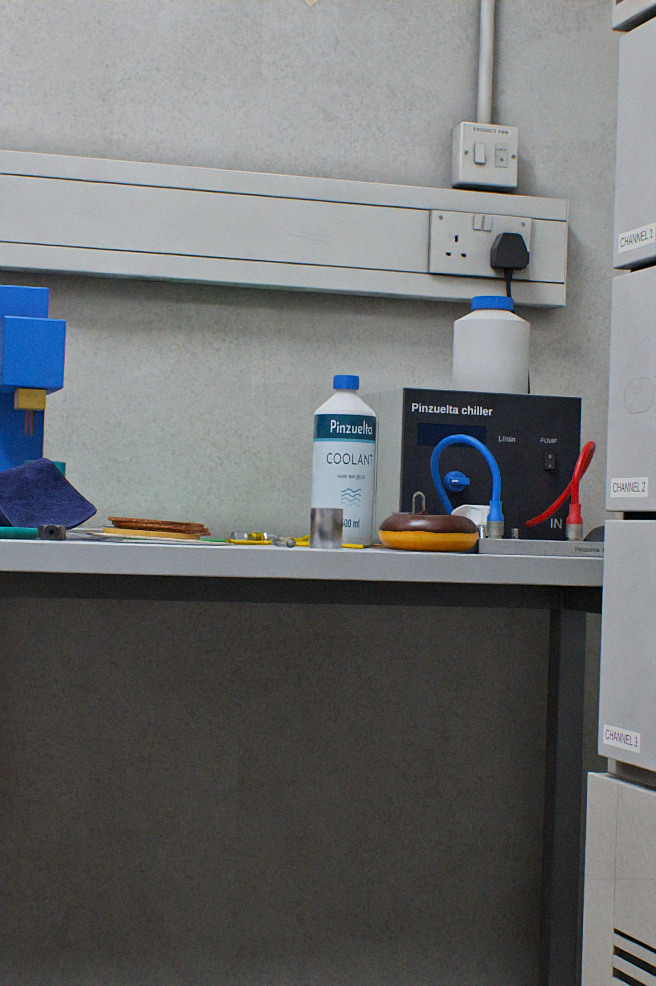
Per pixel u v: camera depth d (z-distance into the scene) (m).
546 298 2.580
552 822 2.546
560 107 2.643
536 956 2.617
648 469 1.491
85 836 2.442
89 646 2.447
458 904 2.585
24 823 2.421
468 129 2.561
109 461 2.457
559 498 2.289
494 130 2.571
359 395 2.454
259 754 2.509
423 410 2.284
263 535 2.124
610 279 2.661
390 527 1.916
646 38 1.525
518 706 2.614
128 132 2.470
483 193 2.556
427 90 2.587
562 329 2.639
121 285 2.465
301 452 2.531
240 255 2.460
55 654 2.434
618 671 1.530
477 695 2.597
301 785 2.525
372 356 2.560
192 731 2.484
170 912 2.473
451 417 2.294
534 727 2.620
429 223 2.538
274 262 2.477
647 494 1.490
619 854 1.514
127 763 2.459
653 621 1.471
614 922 1.518
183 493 2.484
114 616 2.457
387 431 2.331
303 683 2.527
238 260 2.460
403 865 2.564
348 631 2.546
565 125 2.645
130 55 2.472
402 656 2.567
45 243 2.389
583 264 2.650
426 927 2.572
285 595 2.444
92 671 2.448
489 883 2.599
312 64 2.542
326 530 1.879
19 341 2.088
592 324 2.652
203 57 2.499
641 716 1.485
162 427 2.478
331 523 1.880
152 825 2.467
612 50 2.666
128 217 2.419
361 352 2.556
